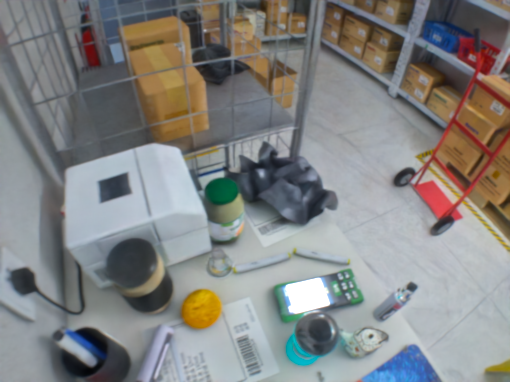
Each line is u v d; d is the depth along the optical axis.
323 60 3.386
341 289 0.528
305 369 0.444
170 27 0.890
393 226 1.753
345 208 1.838
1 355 0.254
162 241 0.498
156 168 0.517
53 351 0.377
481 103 1.686
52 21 0.924
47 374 0.331
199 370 0.435
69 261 0.551
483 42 2.095
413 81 2.574
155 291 0.432
